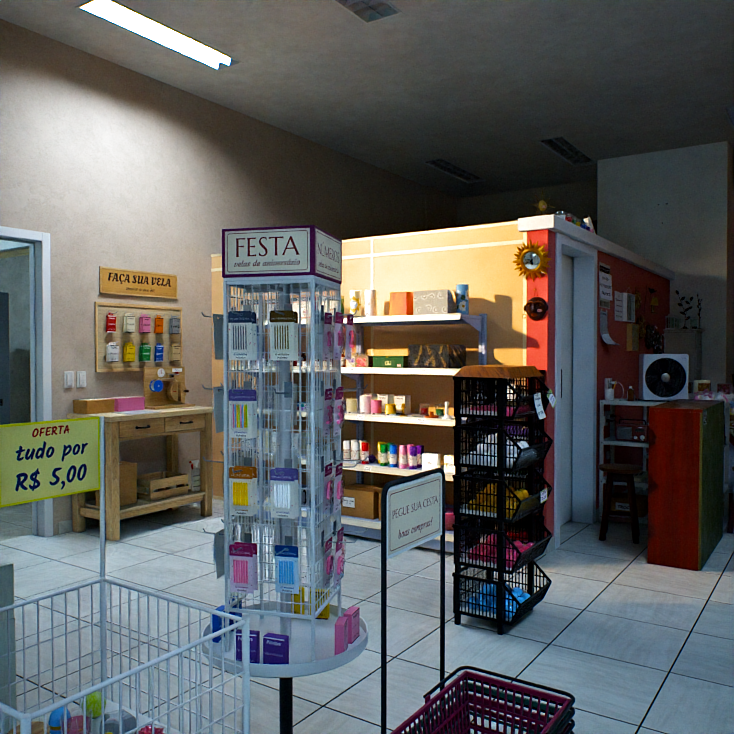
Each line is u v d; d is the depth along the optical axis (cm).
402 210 888.7
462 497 332.5
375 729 242.3
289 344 181.7
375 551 459.6
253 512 188.4
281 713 201.1
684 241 758.7
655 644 312.3
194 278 605.3
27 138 479.6
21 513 566.4
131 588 168.1
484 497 336.0
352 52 518.0
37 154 485.8
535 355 454.9
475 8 451.1
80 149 513.3
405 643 314.2
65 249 504.4
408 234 507.7
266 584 394.1
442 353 457.8
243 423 184.7
